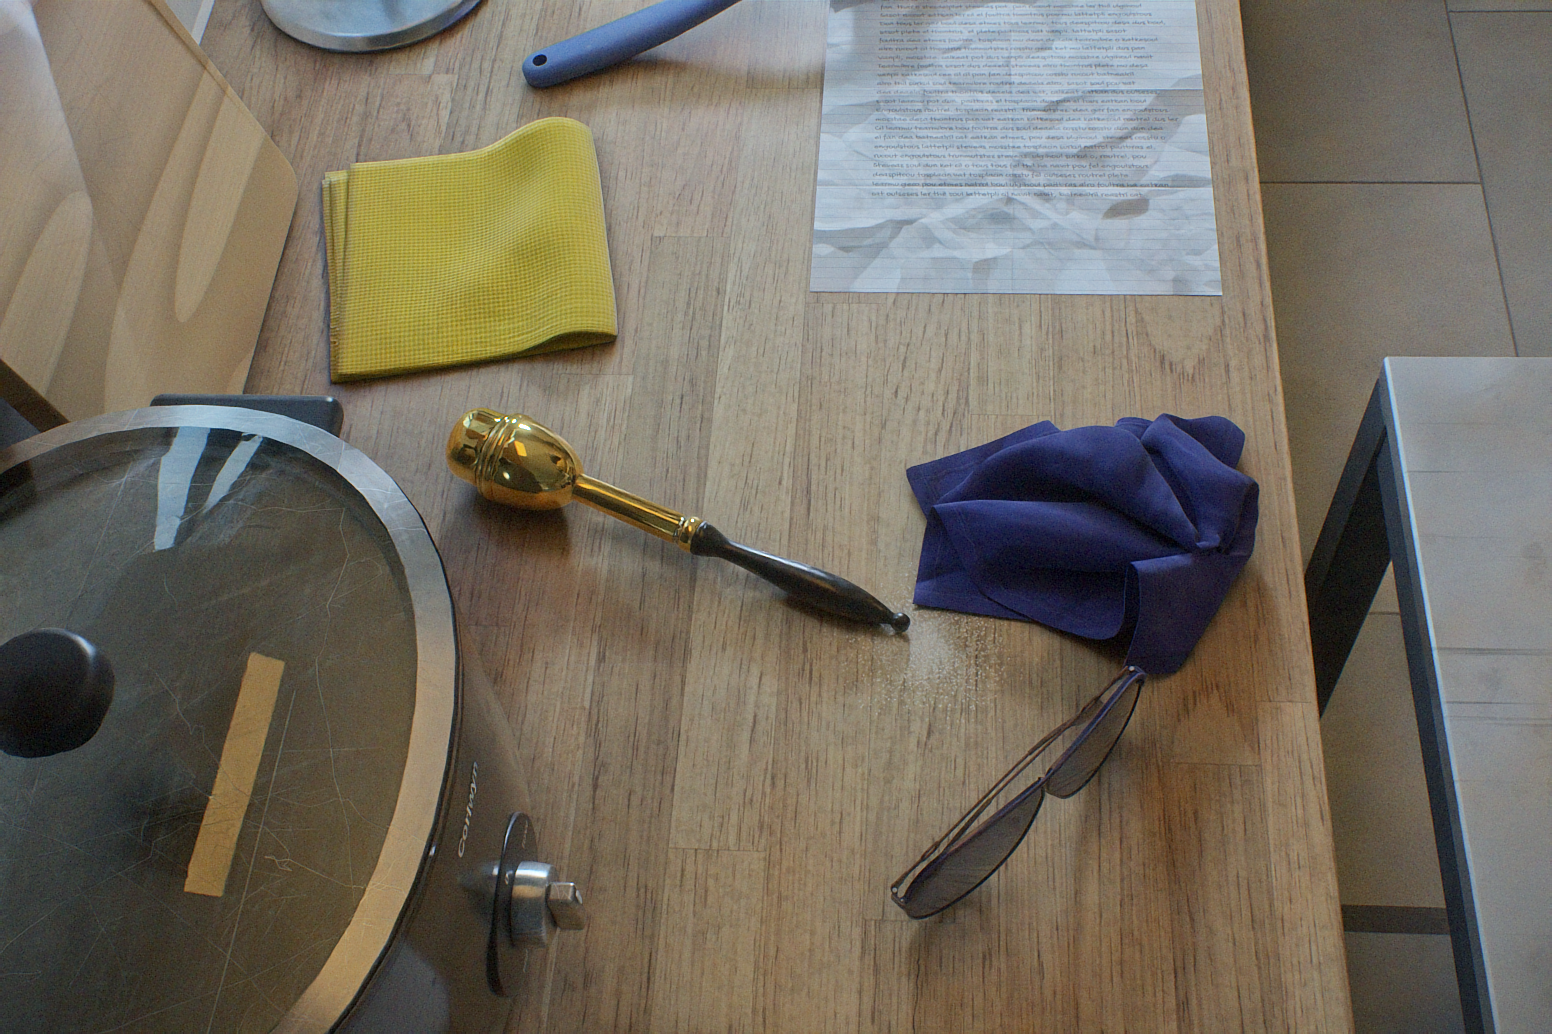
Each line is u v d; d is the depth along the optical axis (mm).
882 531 843
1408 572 815
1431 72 2235
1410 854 1682
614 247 952
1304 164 2165
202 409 676
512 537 855
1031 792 701
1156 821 755
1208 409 869
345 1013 548
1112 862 747
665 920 746
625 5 1056
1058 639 806
